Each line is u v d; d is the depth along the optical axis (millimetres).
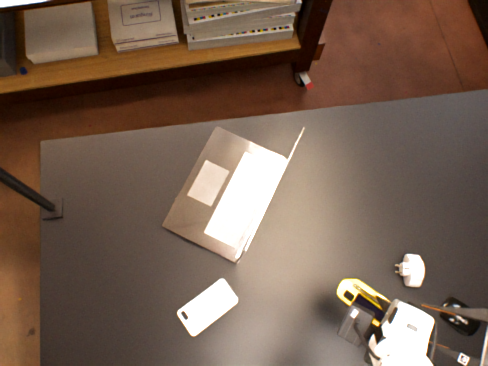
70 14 1977
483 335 1233
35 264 2063
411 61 2435
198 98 2344
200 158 1365
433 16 2529
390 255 1298
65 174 1359
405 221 1330
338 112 1439
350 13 2526
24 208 2145
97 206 1329
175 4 2093
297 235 1312
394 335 755
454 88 2387
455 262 1295
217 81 2377
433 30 2500
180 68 2019
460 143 1412
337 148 1400
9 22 1980
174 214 1309
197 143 1397
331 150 1397
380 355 735
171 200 1339
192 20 1812
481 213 1342
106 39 2027
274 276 1274
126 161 1375
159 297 1251
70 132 2272
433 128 1427
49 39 1935
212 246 1282
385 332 767
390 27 2502
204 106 2330
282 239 1307
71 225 1310
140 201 1336
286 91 2365
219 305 1244
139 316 1234
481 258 1300
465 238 1317
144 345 1211
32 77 1961
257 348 1213
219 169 1355
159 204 1334
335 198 1349
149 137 1401
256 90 2364
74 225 1310
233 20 1851
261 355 1208
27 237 2101
